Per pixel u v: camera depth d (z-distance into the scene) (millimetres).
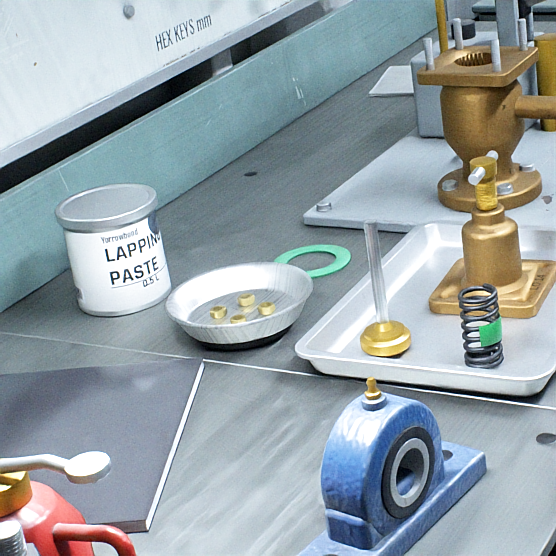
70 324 1240
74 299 1291
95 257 1223
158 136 1474
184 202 1497
